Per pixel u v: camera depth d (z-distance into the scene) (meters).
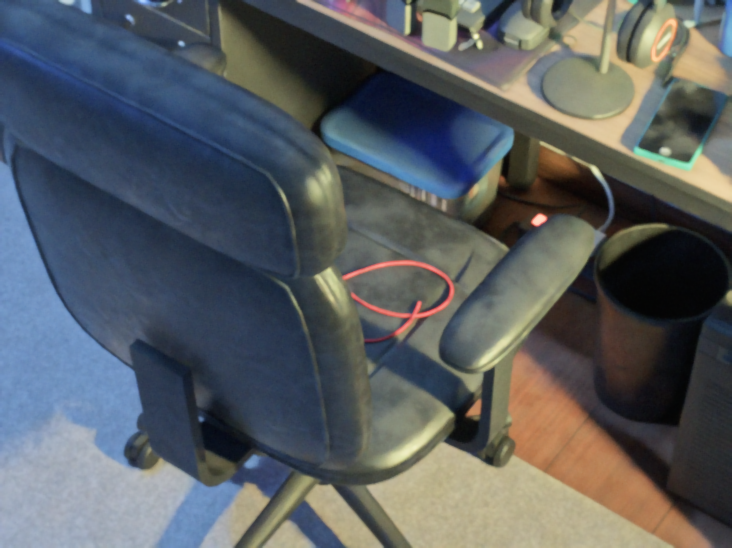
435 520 2.455
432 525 2.448
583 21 2.111
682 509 2.477
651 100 2.051
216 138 1.498
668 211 2.834
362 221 2.237
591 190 2.917
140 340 1.873
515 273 1.891
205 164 1.508
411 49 2.122
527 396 2.628
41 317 2.739
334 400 1.749
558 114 2.033
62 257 1.875
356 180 2.309
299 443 1.854
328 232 1.535
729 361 2.206
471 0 2.148
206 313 1.727
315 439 1.829
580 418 2.597
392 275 2.164
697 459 2.392
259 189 1.492
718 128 2.014
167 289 1.743
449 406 2.038
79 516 2.461
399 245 2.205
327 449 1.834
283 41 2.605
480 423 2.018
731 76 2.083
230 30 2.463
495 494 2.488
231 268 1.643
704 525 2.457
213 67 2.168
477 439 2.044
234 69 2.522
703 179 1.951
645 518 2.465
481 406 1.993
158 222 1.673
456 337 1.835
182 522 2.453
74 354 2.682
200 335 1.775
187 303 1.737
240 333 1.716
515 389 2.638
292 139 1.493
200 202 1.555
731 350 2.204
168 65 1.551
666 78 2.069
